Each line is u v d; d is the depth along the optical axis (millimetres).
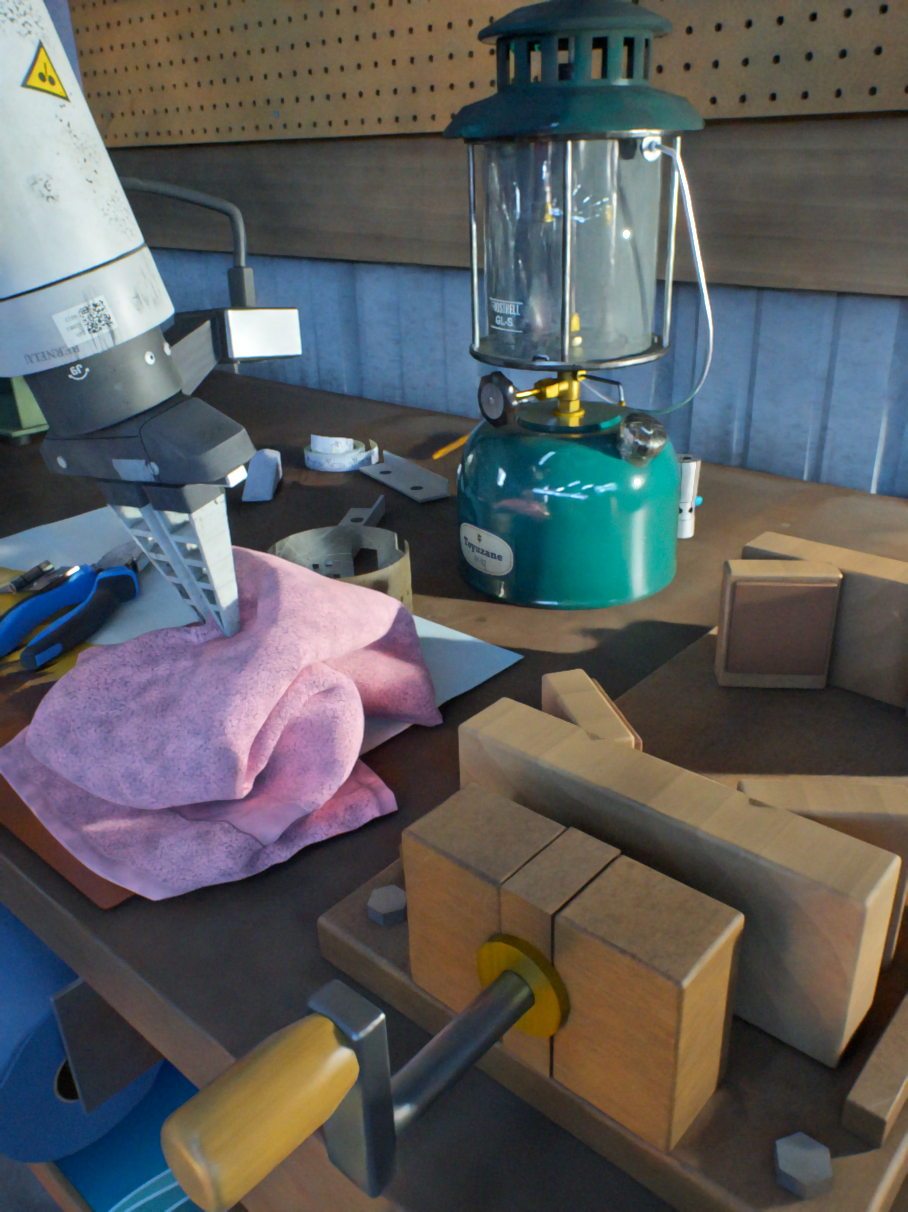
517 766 342
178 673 445
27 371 375
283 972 366
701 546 732
